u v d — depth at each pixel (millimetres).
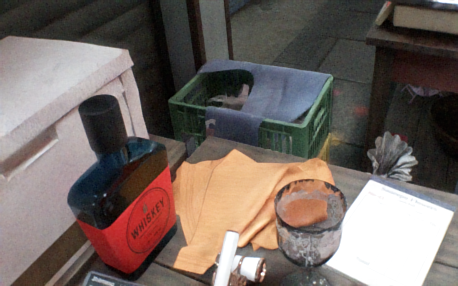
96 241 478
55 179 525
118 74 592
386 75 1278
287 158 691
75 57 595
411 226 536
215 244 535
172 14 1410
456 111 1703
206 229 573
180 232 580
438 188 1427
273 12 3576
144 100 1495
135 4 1335
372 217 557
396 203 573
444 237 526
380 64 1267
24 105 491
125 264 491
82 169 567
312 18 3388
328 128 1337
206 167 659
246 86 1374
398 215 554
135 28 1363
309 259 393
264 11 3615
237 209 582
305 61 2742
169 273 525
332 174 649
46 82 538
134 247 494
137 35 1380
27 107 487
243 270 492
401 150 1118
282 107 1252
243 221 560
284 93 1287
